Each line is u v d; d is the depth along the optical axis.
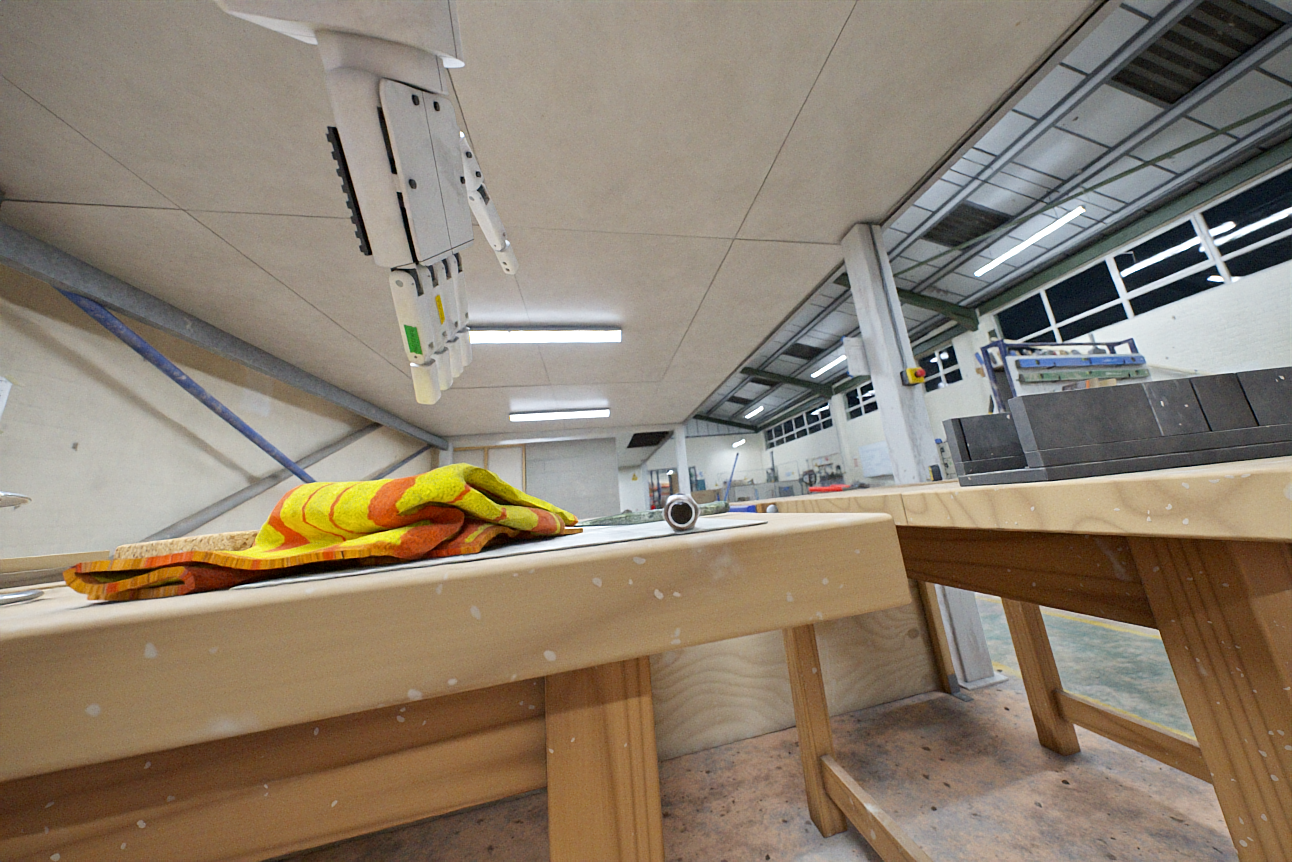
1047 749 1.206
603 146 1.516
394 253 0.208
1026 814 0.988
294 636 0.140
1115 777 1.073
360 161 0.185
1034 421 0.379
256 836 0.224
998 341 2.681
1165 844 0.875
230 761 0.229
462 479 0.214
